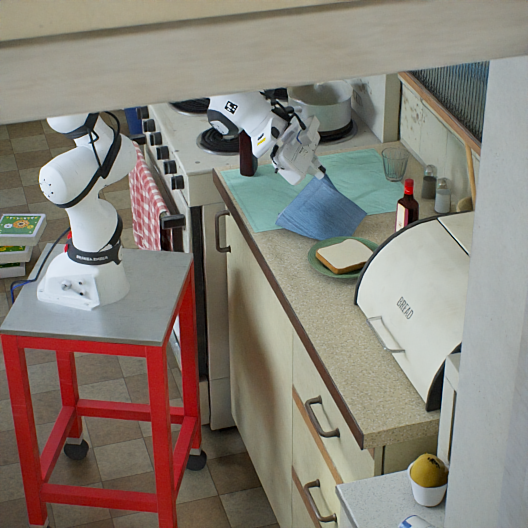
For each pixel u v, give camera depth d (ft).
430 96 7.313
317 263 8.736
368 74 2.749
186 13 2.545
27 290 9.681
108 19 2.502
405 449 7.400
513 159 3.668
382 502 7.042
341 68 2.678
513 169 3.679
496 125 3.743
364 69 2.699
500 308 3.930
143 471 11.327
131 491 10.115
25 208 15.567
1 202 15.705
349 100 10.562
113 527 10.711
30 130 17.503
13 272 14.161
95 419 11.974
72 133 8.926
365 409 7.402
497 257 3.890
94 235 9.214
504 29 2.740
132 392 12.334
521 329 3.803
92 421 11.949
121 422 11.933
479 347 4.145
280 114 8.793
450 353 7.212
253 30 2.560
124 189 15.980
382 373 7.706
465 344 4.261
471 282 4.123
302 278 8.655
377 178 9.917
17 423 9.729
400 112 10.461
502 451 4.098
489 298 4.001
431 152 9.935
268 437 10.124
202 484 11.172
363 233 9.180
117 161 9.069
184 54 2.542
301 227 9.069
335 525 8.499
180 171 10.416
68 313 9.402
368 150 10.346
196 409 10.888
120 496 10.065
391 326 7.822
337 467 8.208
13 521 10.782
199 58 2.557
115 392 12.336
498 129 3.734
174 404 12.165
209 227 10.479
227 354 11.256
